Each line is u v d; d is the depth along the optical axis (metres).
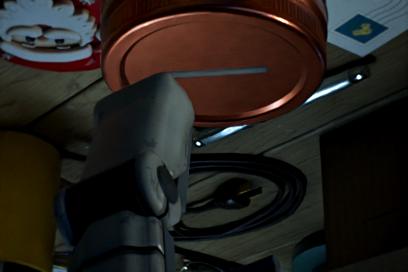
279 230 0.774
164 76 0.159
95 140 0.149
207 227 0.769
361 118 0.588
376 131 0.571
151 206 0.126
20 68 0.537
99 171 0.136
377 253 0.537
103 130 0.151
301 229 0.771
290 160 0.647
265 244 0.805
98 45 0.488
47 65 0.504
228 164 0.644
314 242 0.774
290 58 0.270
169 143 0.144
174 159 0.141
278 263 0.185
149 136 0.141
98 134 0.151
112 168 0.131
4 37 0.478
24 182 0.590
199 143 0.597
